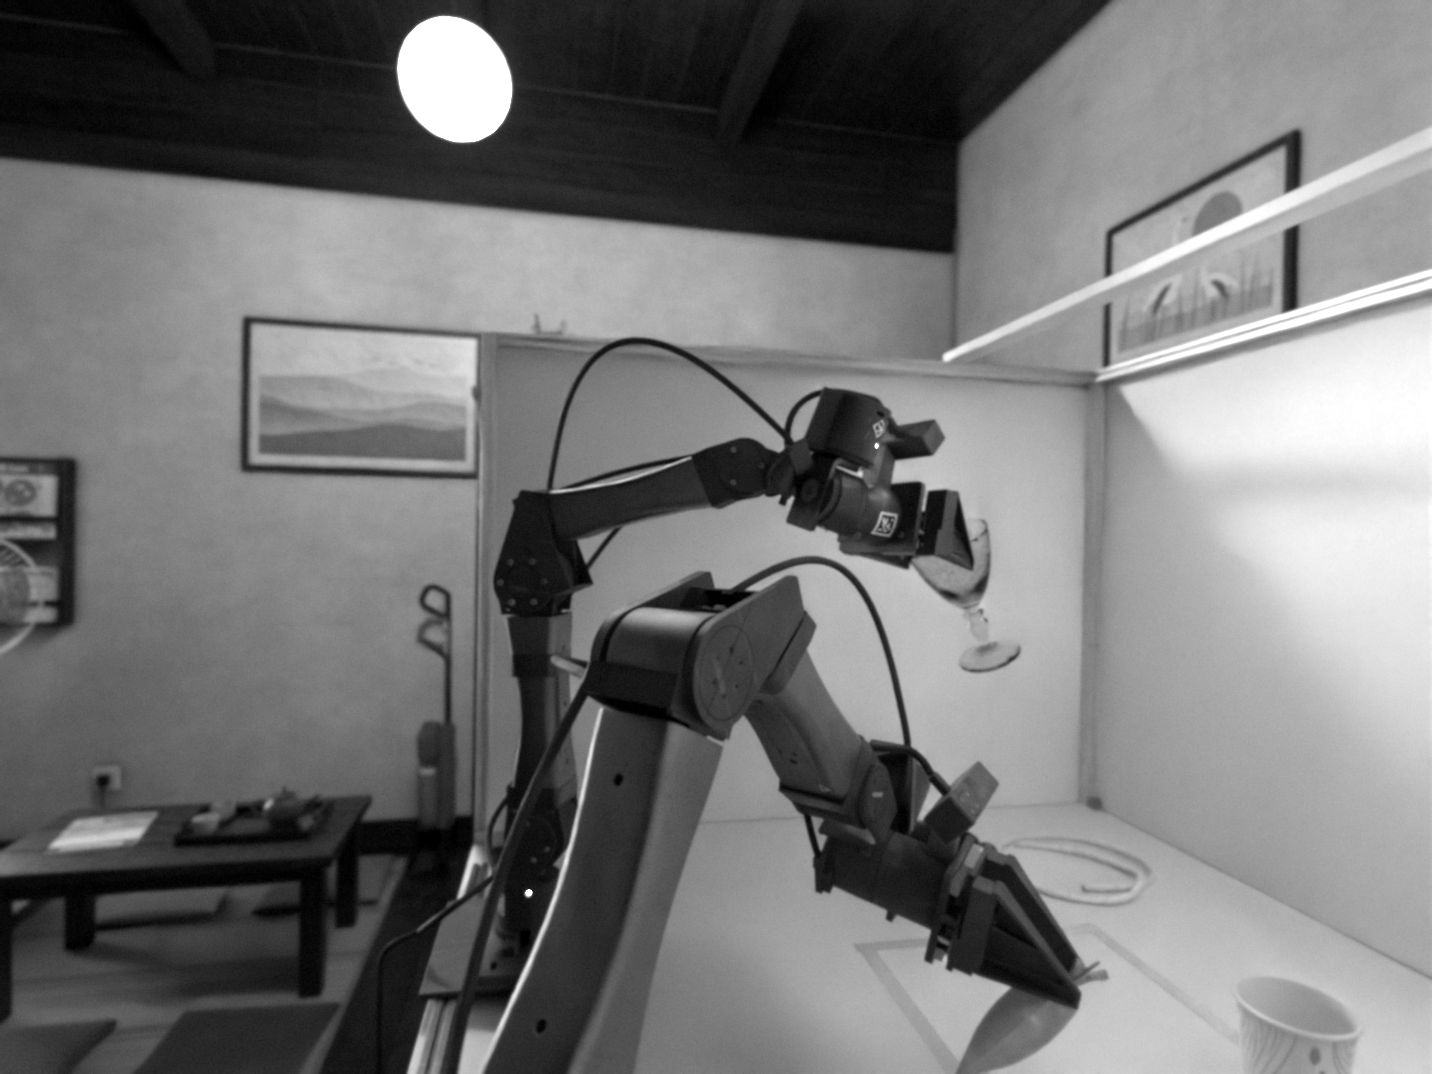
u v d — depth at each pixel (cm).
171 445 304.3
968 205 363.5
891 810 65.1
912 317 368.9
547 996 39.2
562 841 80.2
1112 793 132.0
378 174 316.3
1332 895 94.2
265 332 309.9
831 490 75.5
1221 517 111.1
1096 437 135.3
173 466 304.6
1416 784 85.2
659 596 50.3
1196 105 235.3
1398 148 59.8
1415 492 85.8
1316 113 198.2
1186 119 239.0
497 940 80.7
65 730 298.0
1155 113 251.3
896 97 333.9
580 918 40.7
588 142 335.9
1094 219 278.8
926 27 287.9
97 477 299.2
